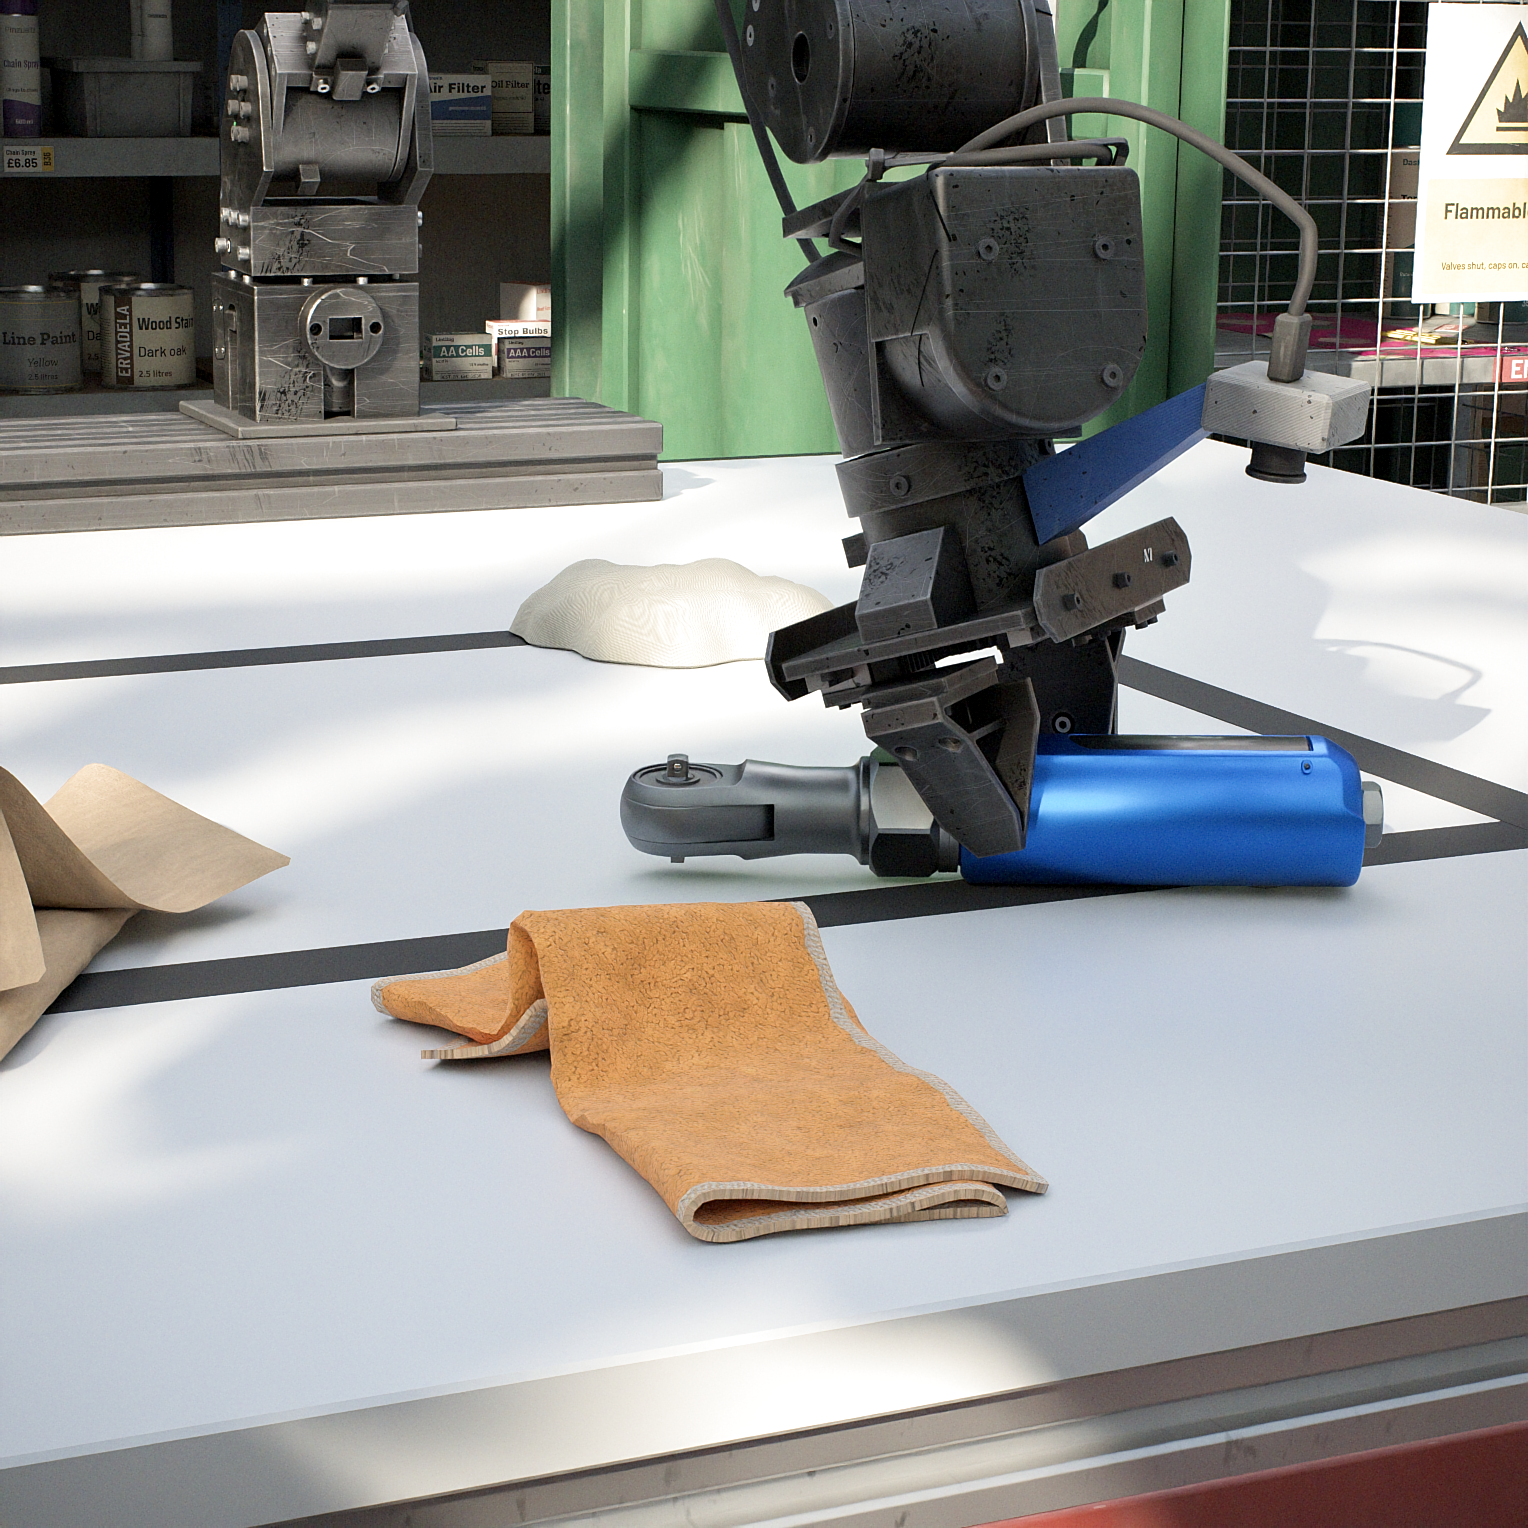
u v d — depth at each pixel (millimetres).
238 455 1587
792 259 3254
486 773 1098
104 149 5154
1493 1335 736
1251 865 950
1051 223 872
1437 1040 832
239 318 1621
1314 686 1259
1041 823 947
